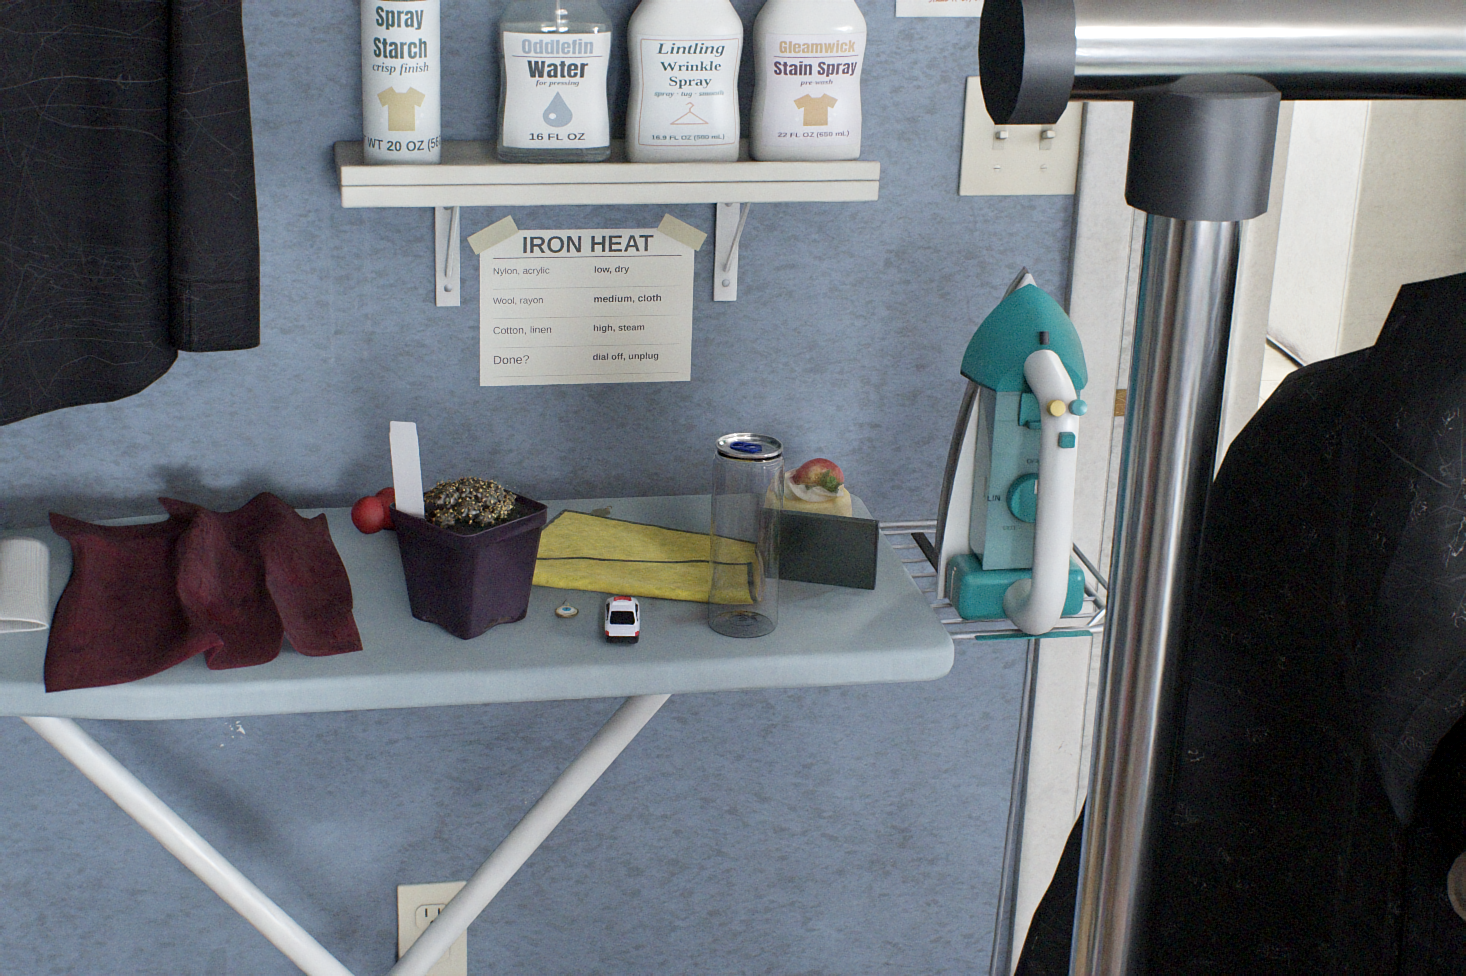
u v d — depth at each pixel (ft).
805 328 7.504
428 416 7.374
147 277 6.490
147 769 7.619
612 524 7.069
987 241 7.515
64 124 6.362
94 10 6.249
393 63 6.553
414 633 6.319
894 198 7.406
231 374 7.209
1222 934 2.840
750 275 7.407
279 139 6.984
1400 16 1.813
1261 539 2.659
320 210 7.082
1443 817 2.239
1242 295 12.846
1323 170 17.689
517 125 6.734
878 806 8.179
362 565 6.733
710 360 7.483
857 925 8.336
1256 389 13.090
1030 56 1.739
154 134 6.354
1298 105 18.077
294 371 7.242
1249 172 1.812
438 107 6.683
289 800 7.752
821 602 6.606
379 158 6.661
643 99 6.758
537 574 6.615
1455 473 2.193
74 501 7.258
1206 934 2.854
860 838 8.212
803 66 6.814
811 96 6.853
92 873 7.713
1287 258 18.366
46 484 7.223
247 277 6.530
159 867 7.751
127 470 7.255
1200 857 2.827
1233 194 1.812
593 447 7.513
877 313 7.532
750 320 7.460
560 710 7.820
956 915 8.399
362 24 6.580
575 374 7.412
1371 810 2.389
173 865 7.757
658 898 8.146
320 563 6.717
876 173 6.779
